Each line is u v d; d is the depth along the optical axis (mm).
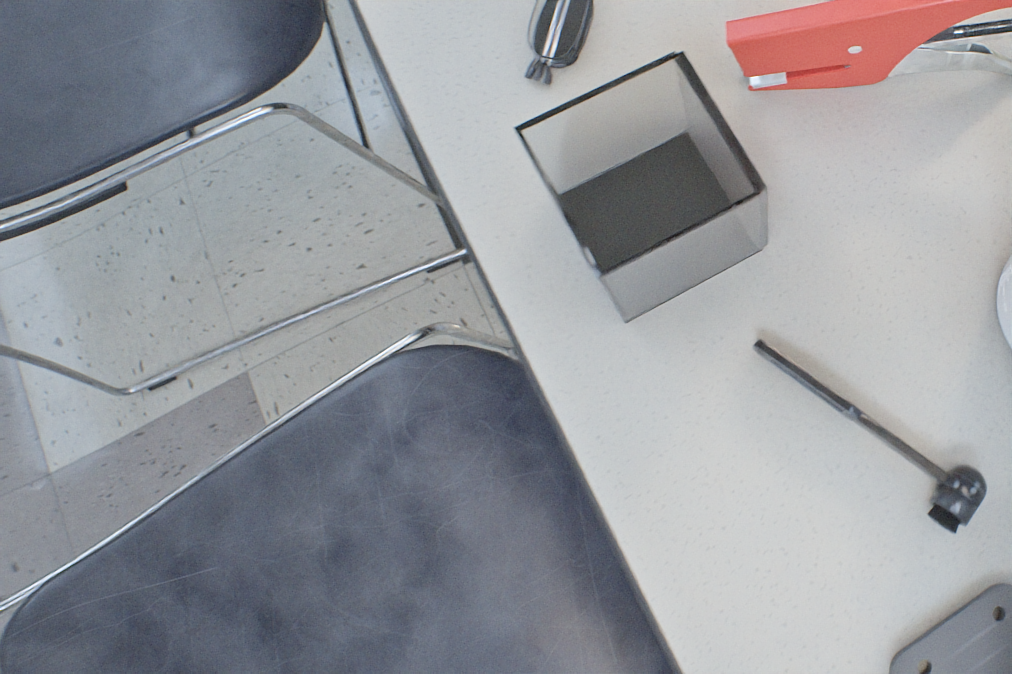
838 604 407
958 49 473
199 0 795
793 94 479
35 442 1085
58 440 1088
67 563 663
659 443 422
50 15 785
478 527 684
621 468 417
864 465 425
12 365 1111
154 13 789
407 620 662
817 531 415
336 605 661
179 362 1131
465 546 679
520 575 676
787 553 412
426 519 682
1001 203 469
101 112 757
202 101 764
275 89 1250
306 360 1146
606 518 411
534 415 730
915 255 458
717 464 421
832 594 408
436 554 676
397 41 472
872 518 419
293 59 802
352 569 669
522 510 694
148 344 1134
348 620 659
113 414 1104
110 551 651
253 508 673
